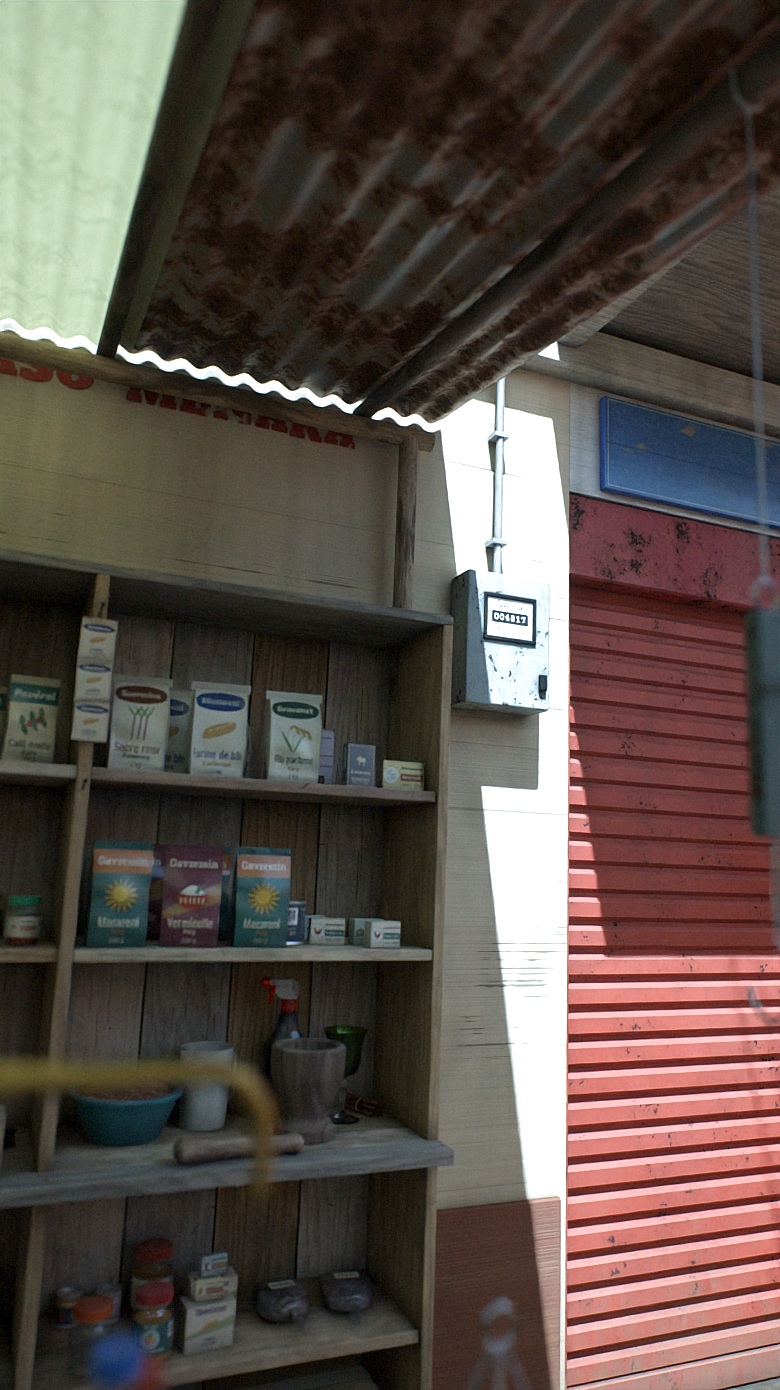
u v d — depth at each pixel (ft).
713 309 8.509
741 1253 8.443
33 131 4.590
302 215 5.214
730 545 9.359
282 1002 6.512
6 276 6.185
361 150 4.561
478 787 7.798
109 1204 6.144
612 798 8.650
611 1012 8.339
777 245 7.614
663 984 8.583
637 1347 7.939
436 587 7.933
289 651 7.220
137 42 4.001
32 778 5.730
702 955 8.811
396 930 6.309
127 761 5.818
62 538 6.783
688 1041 8.583
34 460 6.790
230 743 6.058
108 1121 5.611
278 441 7.569
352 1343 5.698
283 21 3.831
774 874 3.160
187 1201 6.333
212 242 5.492
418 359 6.550
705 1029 8.673
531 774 8.017
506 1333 7.122
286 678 7.177
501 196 4.822
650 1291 8.028
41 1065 1.709
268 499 7.457
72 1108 6.145
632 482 8.831
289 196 4.955
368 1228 6.744
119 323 6.299
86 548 6.839
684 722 9.114
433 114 4.299
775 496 9.538
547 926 7.852
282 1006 6.507
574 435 8.760
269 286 6.029
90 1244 6.065
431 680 6.757
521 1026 7.617
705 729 9.202
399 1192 6.343
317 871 7.047
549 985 7.774
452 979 7.445
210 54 4.030
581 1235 7.856
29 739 5.654
